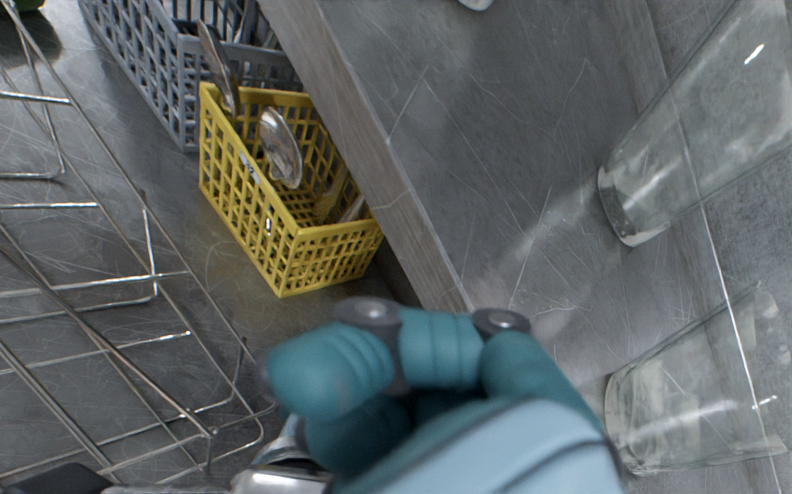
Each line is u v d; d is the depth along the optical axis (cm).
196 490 19.6
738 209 29.8
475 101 16.2
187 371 37.5
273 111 30.8
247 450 40.3
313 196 47.4
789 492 39.6
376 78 12.8
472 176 15.6
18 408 30.0
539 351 6.9
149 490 18.3
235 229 41.0
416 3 14.5
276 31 12.9
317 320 46.9
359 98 12.6
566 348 19.0
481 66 16.7
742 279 32.0
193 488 19.6
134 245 35.8
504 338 6.9
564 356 18.8
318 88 13.2
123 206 35.5
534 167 18.8
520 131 18.3
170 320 37.0
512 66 18.4
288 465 20.8
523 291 17.1
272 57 36.2
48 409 31.0
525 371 6.2
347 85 12.5
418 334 6.6
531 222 18.1
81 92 34.4
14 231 30.8
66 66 33.9
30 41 23.5
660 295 28.4
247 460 40.2
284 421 25.0
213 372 39.0
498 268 16.1
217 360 39.3
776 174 27.6
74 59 34.3
